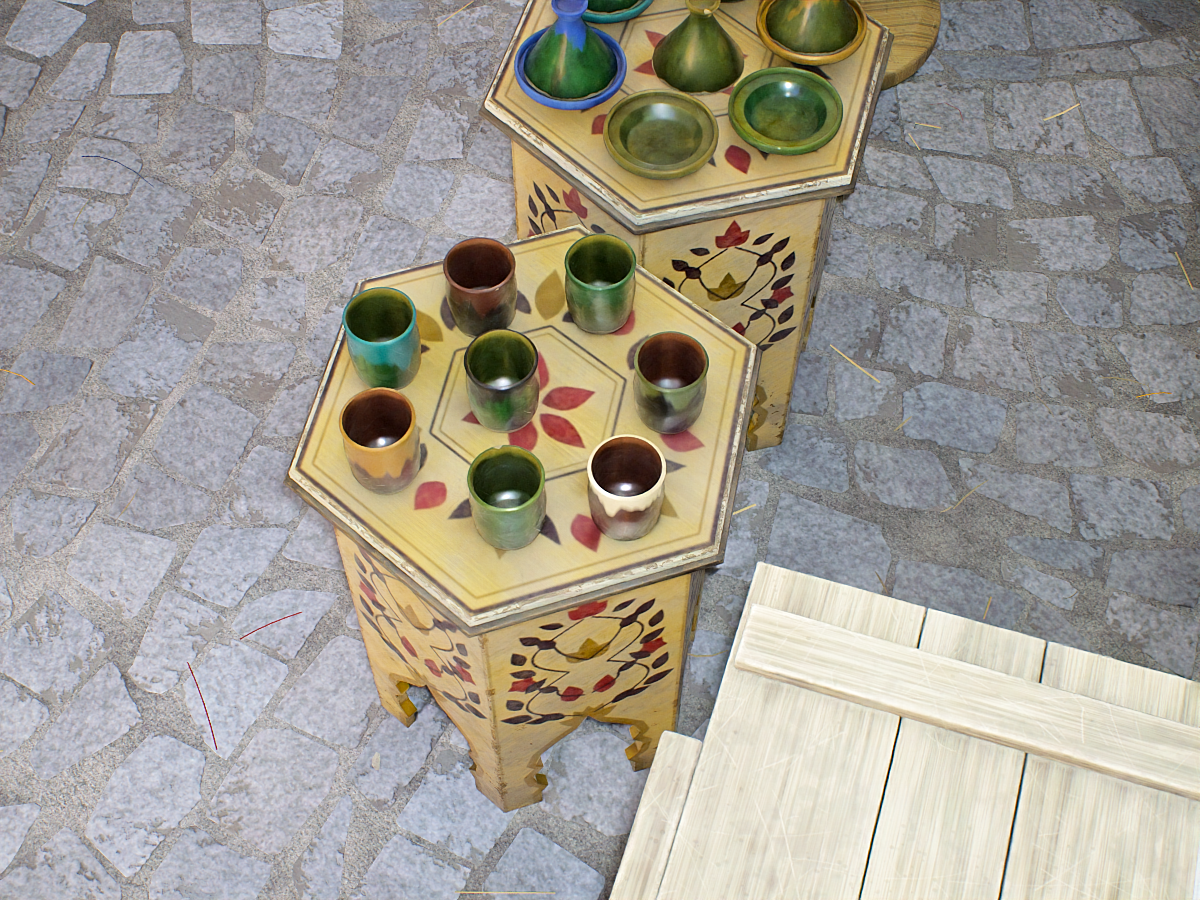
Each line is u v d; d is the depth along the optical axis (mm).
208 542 1930
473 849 1730
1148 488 1981
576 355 1457
